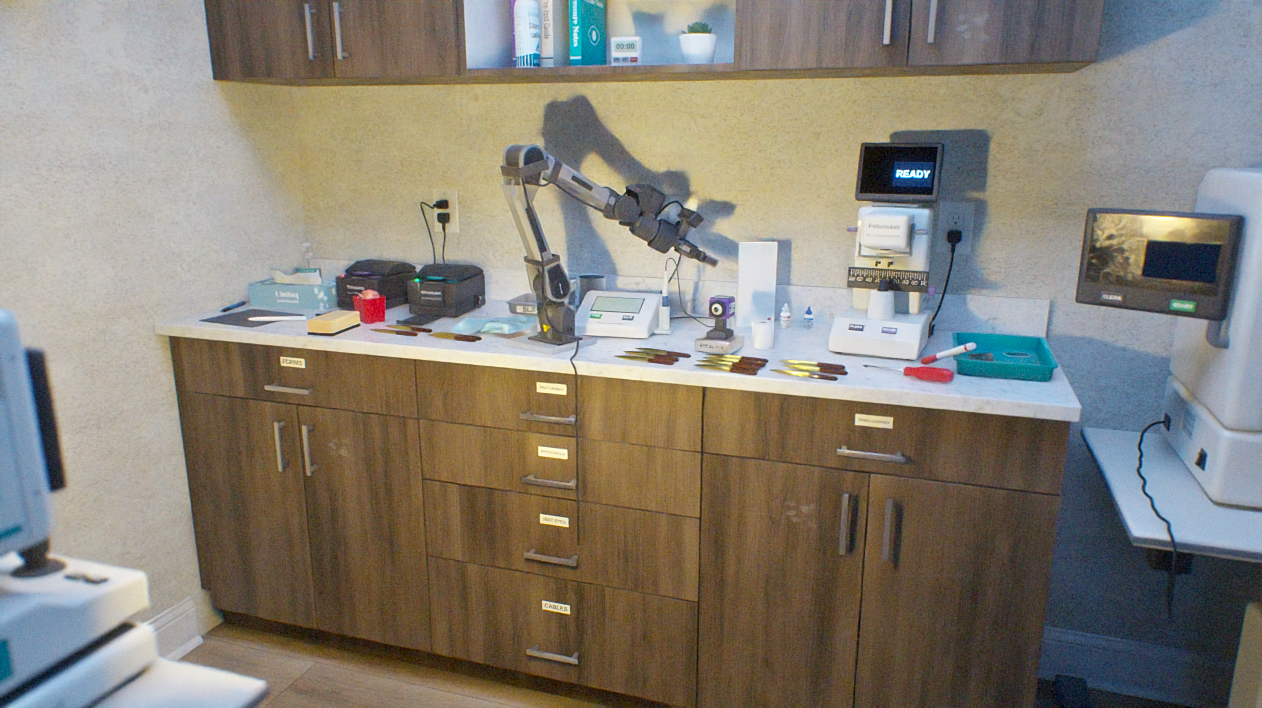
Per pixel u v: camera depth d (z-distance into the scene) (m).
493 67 2.212
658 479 1.880
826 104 2.144
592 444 1.912
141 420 2.209
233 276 2.457
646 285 2.381
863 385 1.680
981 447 1.646
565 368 1.867
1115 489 1.704
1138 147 1.956
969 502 1.677
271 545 2.287
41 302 1.939
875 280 1.974
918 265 1.941
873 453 1.686
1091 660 2.239
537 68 2.034
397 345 1.993
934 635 1.762
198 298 2.347
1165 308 1.640
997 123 2.034
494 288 2.533
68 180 1.975
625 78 2.141
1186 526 1.545
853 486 1.744
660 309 2.091
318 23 2.168
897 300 1.977
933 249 2.143
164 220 2.225
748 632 1.896
